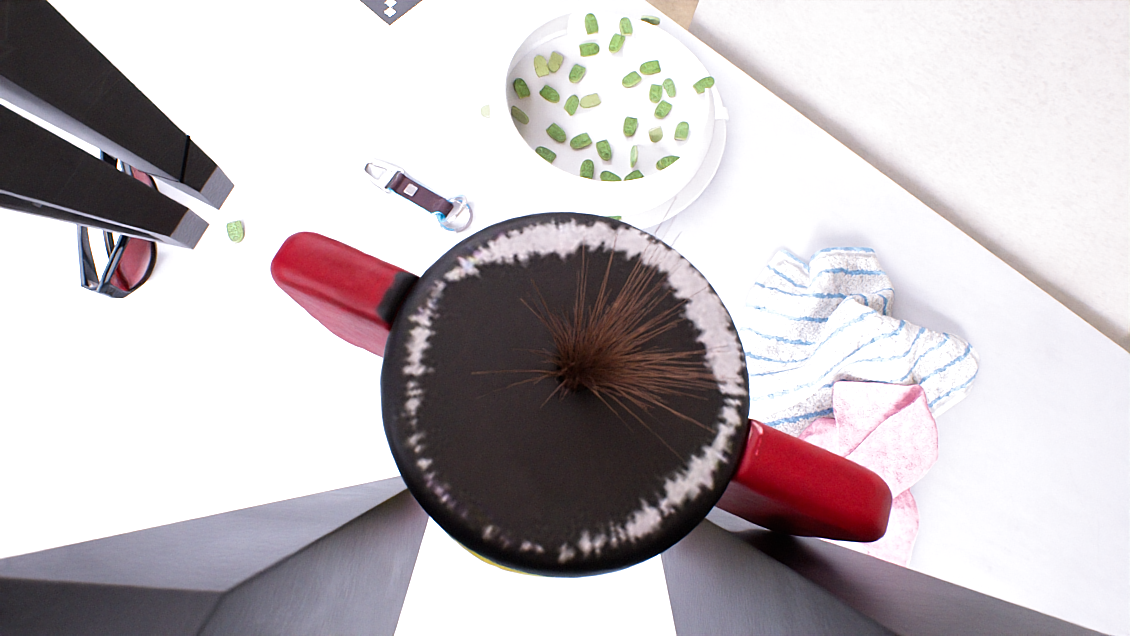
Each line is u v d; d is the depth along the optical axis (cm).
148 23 52.7
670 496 6.2
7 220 46.5
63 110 6.2
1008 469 45.6
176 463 42.0
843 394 44.8
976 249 51.1
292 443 42.9
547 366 6.7
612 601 41.1
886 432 43.7
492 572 41.2
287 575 5.5
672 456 6.4
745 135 53.1
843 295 47.8
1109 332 54.1
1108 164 43.3
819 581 6.0
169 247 46.7
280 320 45.5
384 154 50.3
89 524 40.5
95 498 41.0
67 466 41.5
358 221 48.3
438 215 48.4
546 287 7.1
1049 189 47.9
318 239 7.2
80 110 6.3
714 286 48.6
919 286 49.7
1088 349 49.0
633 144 51.2
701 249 49.5
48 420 42.4
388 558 9.5
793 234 50.5
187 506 41.3
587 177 49.5
